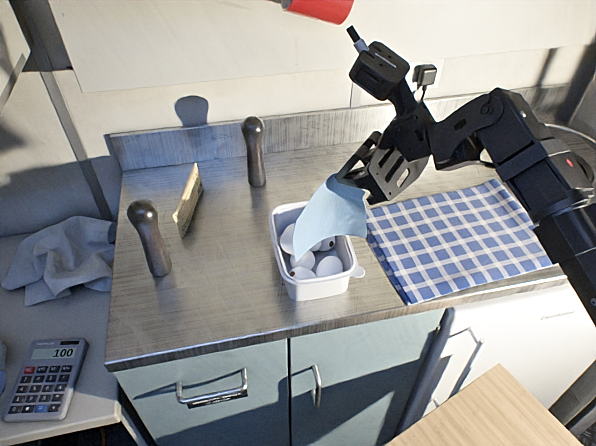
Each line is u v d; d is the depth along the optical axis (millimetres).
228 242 837
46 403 757
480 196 925
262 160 909
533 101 1103
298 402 917
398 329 796
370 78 432
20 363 822
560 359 1034
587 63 1076
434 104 1043
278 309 732
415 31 821
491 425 747
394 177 457
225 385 799
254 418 924
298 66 818
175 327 707
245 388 749
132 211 671
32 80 823
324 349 787
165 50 747
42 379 782
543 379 1104
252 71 806
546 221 362
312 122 1004
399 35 820
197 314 724
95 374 808
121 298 745
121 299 744
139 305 736
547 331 908
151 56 749
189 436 915
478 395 783
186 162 1004
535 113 1132
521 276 785
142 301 741
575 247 347
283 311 730
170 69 771
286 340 740
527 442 729
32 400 758
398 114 448
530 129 369
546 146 368
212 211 896
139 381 726
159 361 689
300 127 1006
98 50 724
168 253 816
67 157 946
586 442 1446
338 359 825
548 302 819
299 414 961
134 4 689
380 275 784
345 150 1046
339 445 1156
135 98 890
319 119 1002
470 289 764
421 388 985
